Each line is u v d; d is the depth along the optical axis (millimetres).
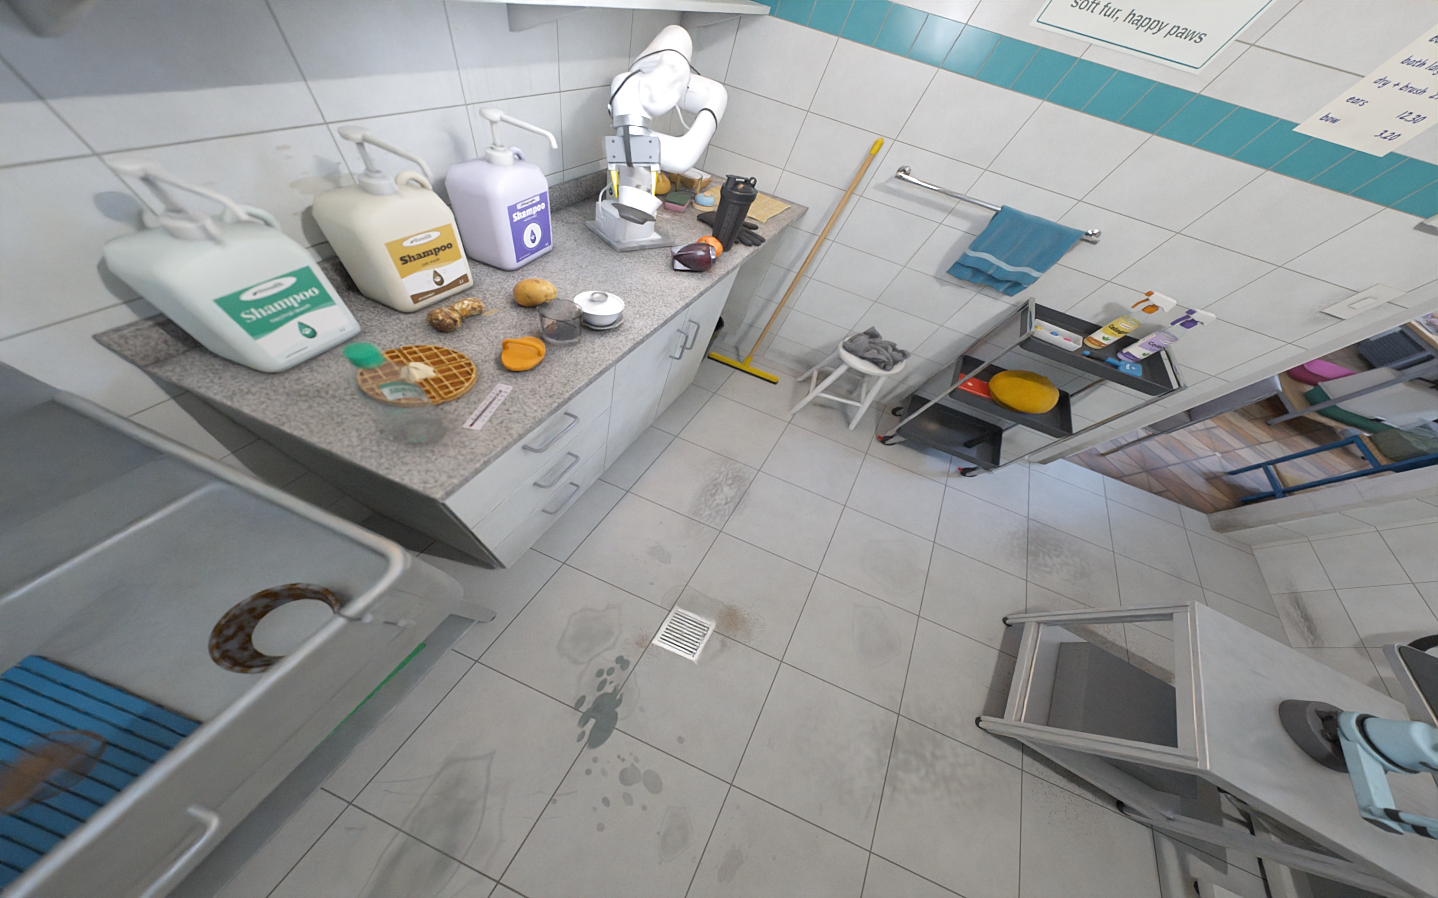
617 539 1511
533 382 786
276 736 526
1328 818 822
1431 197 1033
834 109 1335
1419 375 2384
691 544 1552
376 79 698
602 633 1309
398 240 717
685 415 1952
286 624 743
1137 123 1117
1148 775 1143
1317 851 1297
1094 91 1101
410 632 689
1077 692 1249
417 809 996
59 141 487
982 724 1316
